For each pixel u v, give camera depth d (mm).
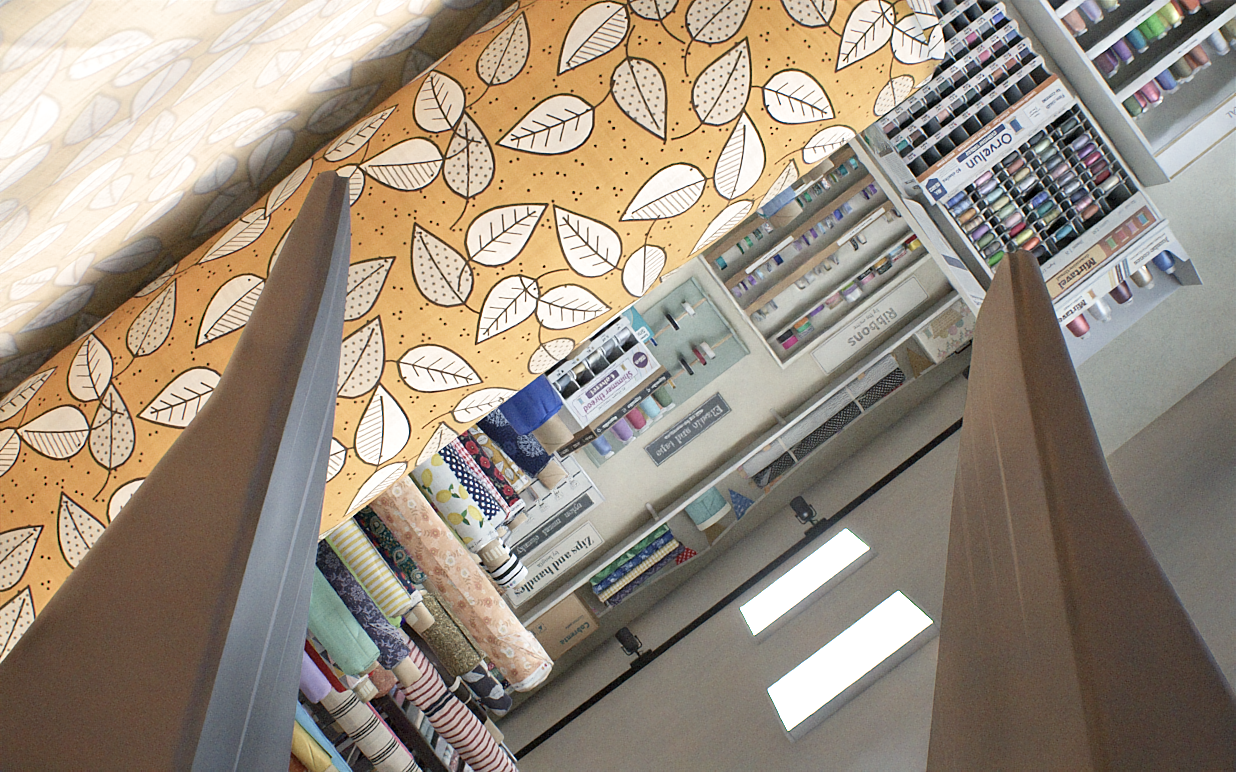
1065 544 144
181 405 591
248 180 637
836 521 7623
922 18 601
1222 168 4660
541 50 595
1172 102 4638
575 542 8813
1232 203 4666
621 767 6337
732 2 587
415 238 590
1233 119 4437
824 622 6236
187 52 458
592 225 593
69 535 592
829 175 8646
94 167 497
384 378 594
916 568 6038
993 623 159
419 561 2872
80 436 597
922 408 8634
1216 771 132
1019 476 154
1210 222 4668
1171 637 139
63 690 126
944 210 4347
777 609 6737
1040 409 152
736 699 6108
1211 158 4658
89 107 441
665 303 8754
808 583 6773
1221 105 4434
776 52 587
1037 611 147
